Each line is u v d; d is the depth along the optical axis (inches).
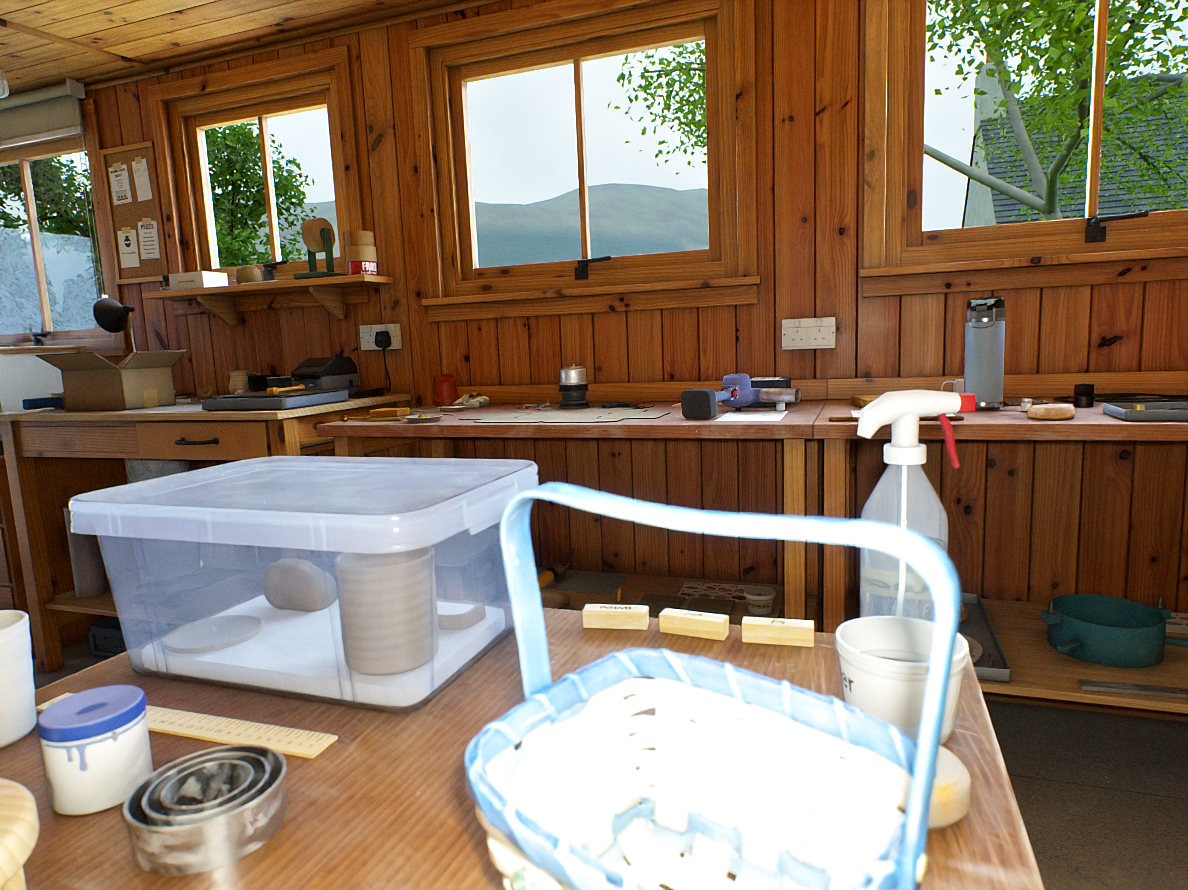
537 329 96.13
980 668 62.97
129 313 109.37
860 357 83.41
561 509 98.75
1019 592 81.42
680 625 30.32
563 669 27.65
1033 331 77.33
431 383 102.64
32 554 99.46
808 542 84.85
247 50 104.46
